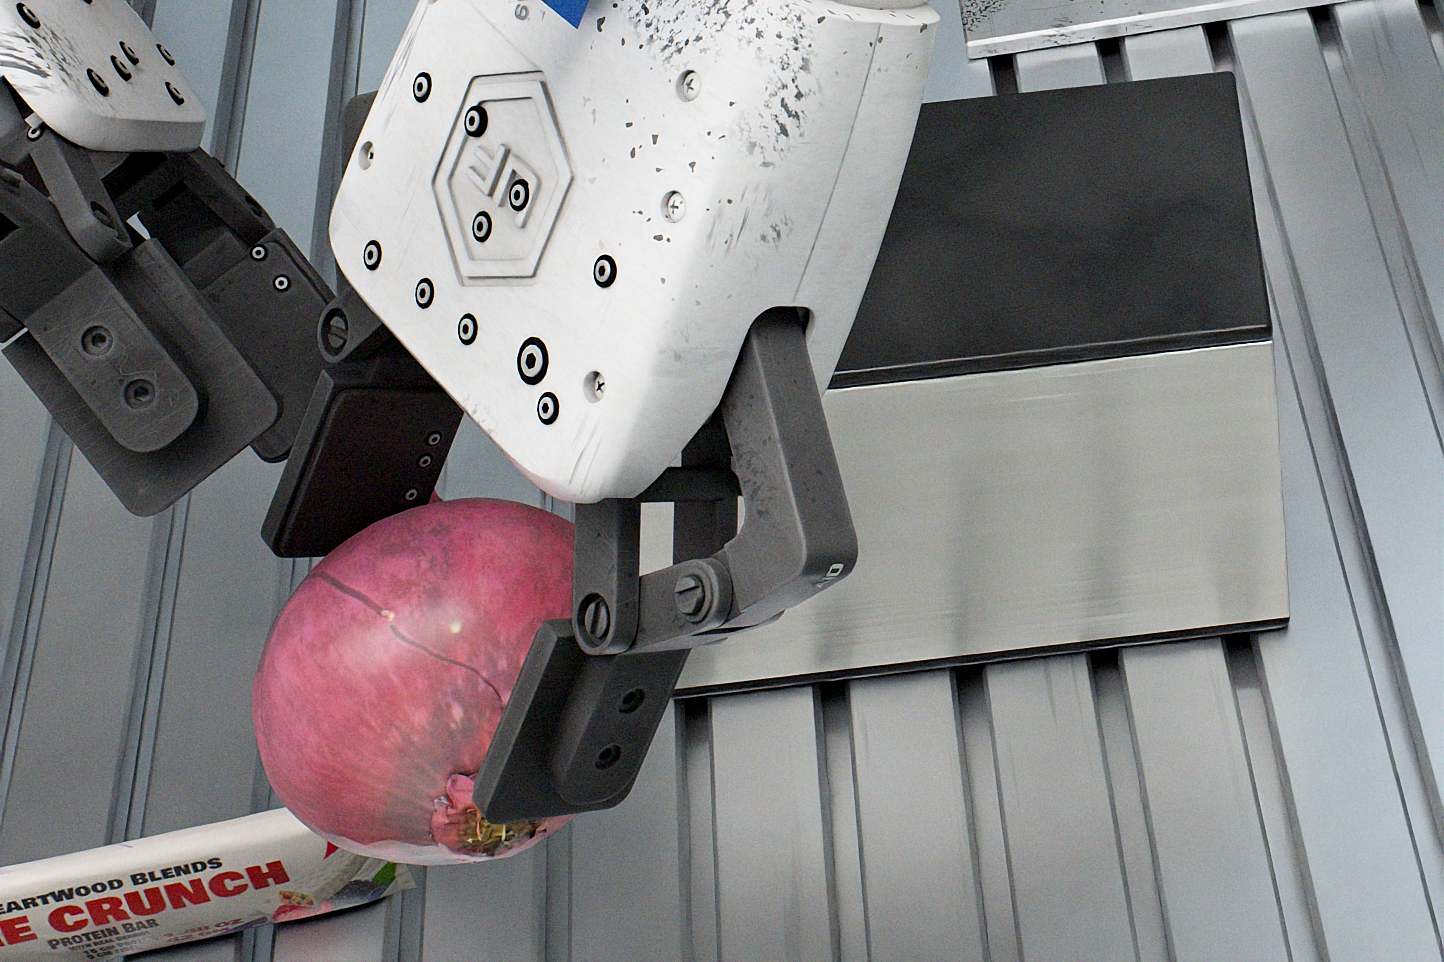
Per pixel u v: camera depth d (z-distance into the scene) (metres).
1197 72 1.018
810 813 0.787
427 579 0.522
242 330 0.591
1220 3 1.034
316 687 0.516
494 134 0.498
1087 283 0.758
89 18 0.544
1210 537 0.796
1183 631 0.823
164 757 0.810
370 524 0.561
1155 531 0.791
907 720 0.809
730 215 0.468
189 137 0.576
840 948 0.768
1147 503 0.783
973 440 0.758
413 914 0.781
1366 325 0.920
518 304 0.487
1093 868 0.770
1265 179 0.985
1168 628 0.820
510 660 0.518
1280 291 0.950
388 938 0.763
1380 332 0.917
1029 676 0.819
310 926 0.766
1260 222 0.975
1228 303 0.750
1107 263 0.763
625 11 0.478
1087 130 0.804
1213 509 0.788
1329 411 0.896
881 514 0.774
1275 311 0.927
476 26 0.504
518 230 0.491
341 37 1.060
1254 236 0.769
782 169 0.470
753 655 0.807
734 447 0.481
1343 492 0.882
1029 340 0.743
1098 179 0.789
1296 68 1.018
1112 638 0.822
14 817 0.796
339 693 0.513
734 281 0.473
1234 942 0.751
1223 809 0.782
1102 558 0.796
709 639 0.496
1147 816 0.783
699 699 0.832
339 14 1.065
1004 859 0.787
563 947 0.771
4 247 0.484
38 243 0.487
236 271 0.592
